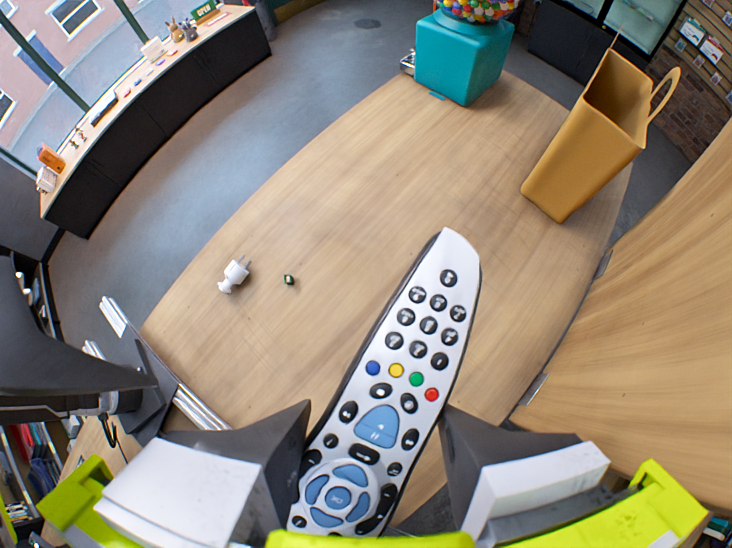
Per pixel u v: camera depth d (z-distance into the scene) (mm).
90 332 1446
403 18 2129
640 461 90
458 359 107
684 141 1387
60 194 1252
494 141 510
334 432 100
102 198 1626
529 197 457
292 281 452
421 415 100
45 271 1631
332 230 479
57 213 1296
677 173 1427
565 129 298
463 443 75
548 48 1668
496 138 512
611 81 335
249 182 1637
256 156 1696
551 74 1783
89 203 1535
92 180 1459
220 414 401
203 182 1684
